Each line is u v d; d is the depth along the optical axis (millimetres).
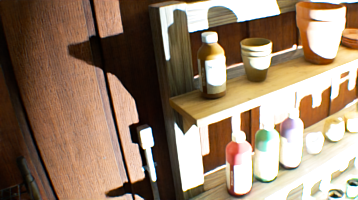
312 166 1000
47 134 781
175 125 837
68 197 868
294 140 952
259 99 748
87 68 775
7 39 662
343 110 1294
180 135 855
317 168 986
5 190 722
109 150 879
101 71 804
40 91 738
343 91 1306
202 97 780
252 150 1143
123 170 933
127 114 867
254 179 989
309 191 1361
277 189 930
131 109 867
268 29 992
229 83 838
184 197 940
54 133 789
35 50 701
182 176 907
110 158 889
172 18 733
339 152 1040
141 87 859
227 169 909
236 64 978
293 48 1086
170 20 732
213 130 1024
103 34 764
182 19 745
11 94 716
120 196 948
